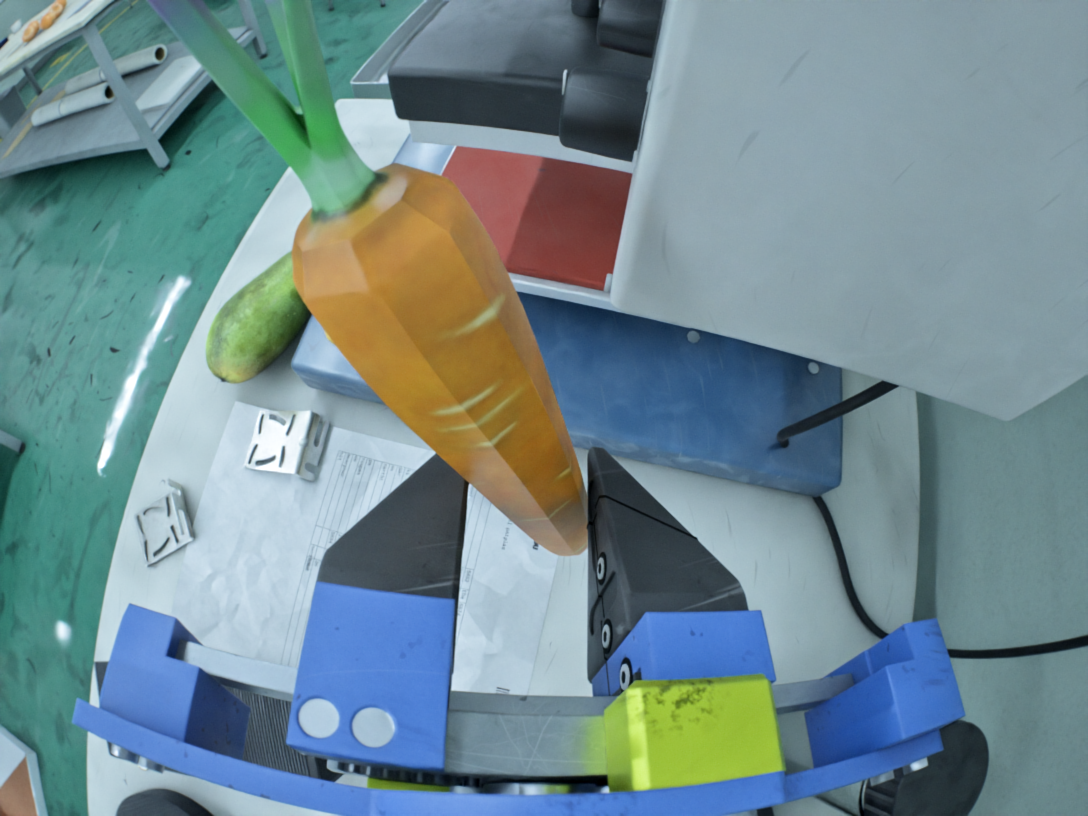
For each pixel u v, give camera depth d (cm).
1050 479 26.3
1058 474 25.5
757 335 15.3
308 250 6.0
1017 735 21.2
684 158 9.9
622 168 24.7
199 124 166.3
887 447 40.8
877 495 39.2
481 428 8.5
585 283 32.4
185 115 170.0
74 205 152.6
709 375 36.9
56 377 122.8
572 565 36.8
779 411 36.1
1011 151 6.4
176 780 28.0
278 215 47.5
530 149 24.7
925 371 14.2
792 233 11.0
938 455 42.5
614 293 15.3
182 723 6.1
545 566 36.6
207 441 38.8
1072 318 9.3
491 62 20.5
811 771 6.7
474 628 34.9
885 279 11.3
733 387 36.6
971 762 16.2
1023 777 18.4
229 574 35.0
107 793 25.8
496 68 20.3
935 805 15.5
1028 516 28.1
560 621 35.3
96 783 26.0
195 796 27.8
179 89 145.5
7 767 61.5
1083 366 10.6
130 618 7.0
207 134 163.1
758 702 6.4
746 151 9.3
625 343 37.5
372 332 6.6
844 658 34.4
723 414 35.8
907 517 38.6
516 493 11.1
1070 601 21.1
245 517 36.7
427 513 10.7
